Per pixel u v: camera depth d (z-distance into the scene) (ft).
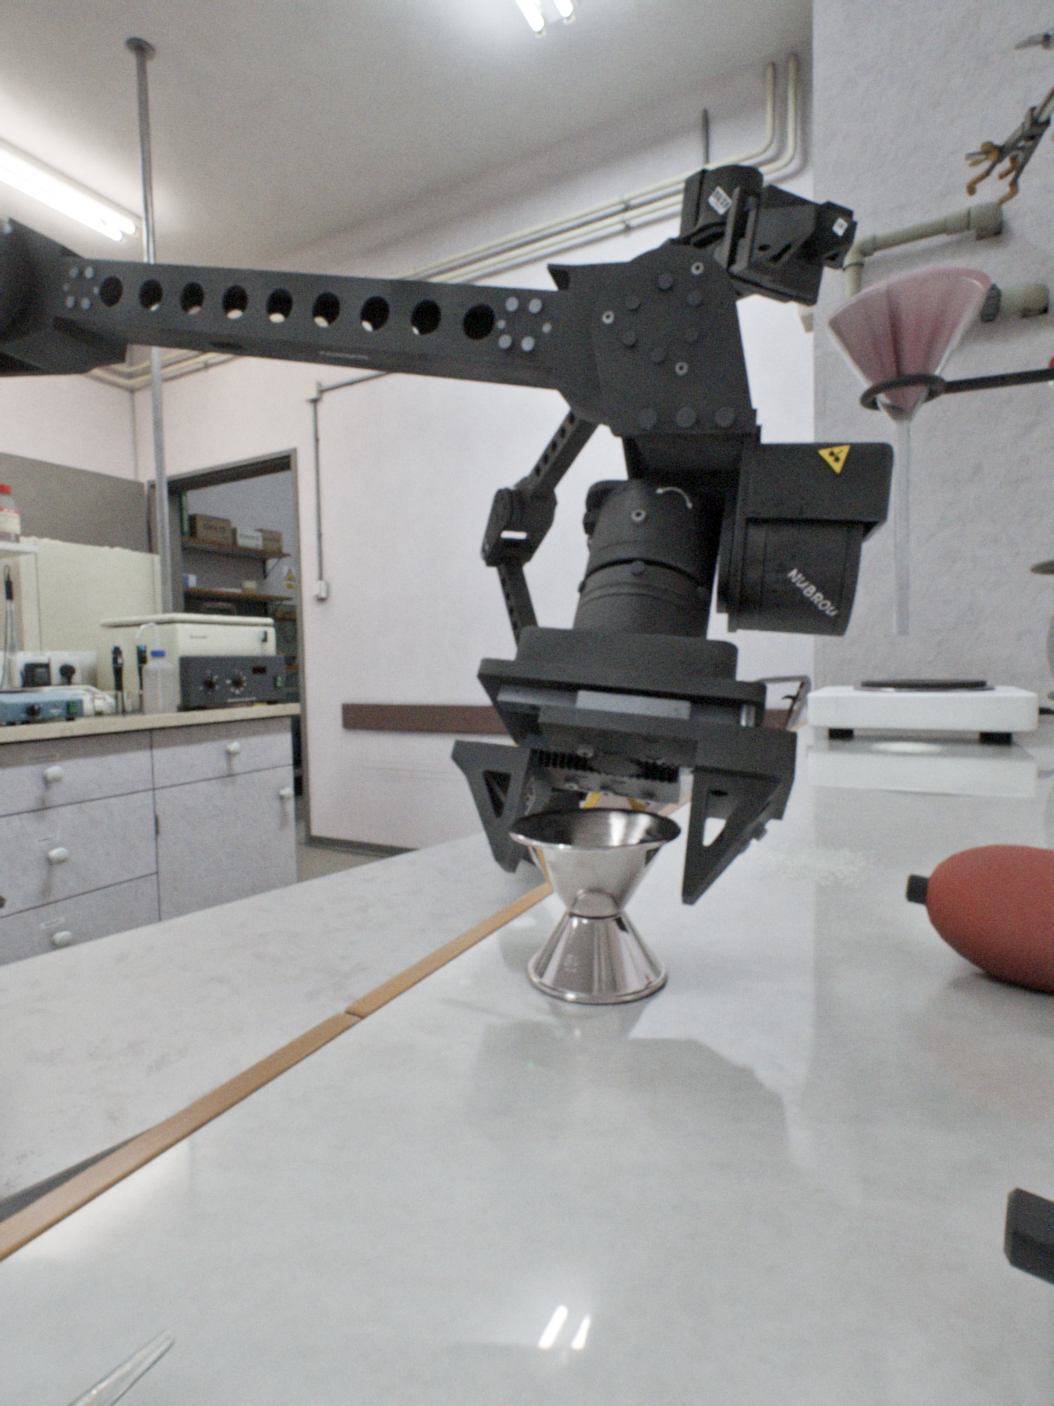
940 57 3.712
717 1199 0.482
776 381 8.022
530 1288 0.416
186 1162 0.528
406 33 7.258
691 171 8.140
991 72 3.613
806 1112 0.571
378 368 1.194
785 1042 0.676
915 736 3.159
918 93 3.767
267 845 6.802
